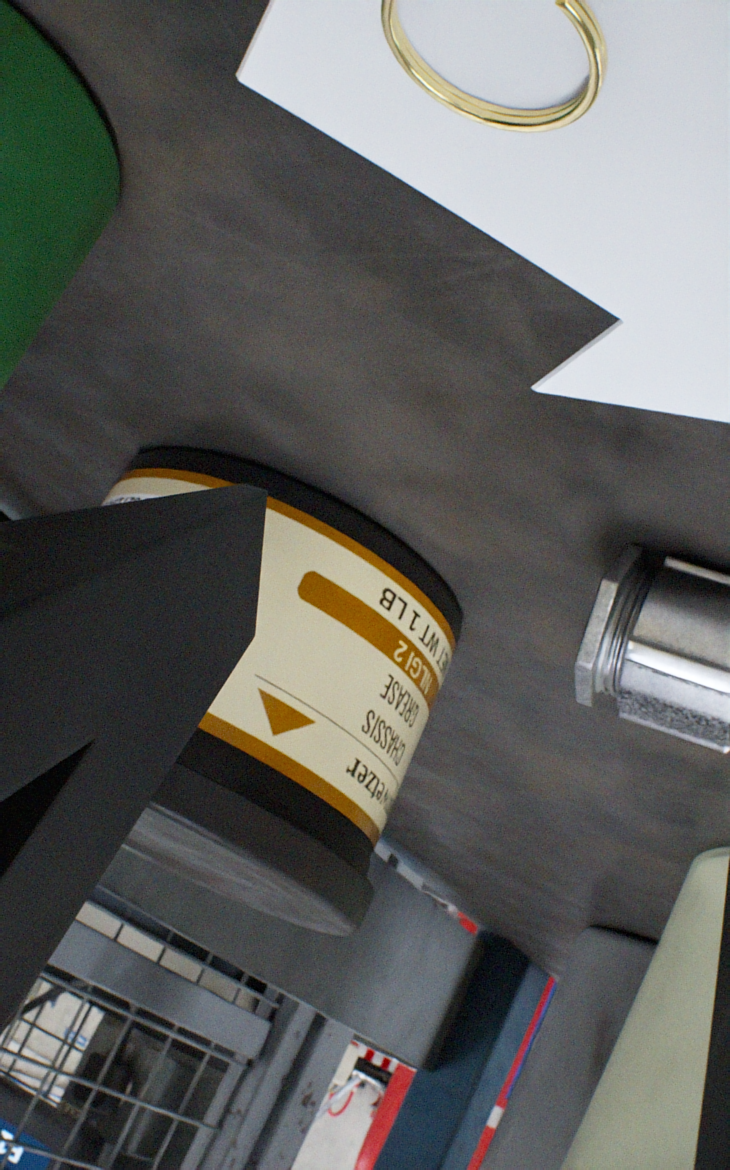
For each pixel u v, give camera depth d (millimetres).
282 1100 983
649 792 428
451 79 178
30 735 61
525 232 202
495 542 310
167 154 225
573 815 493
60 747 64
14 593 59
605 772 429
